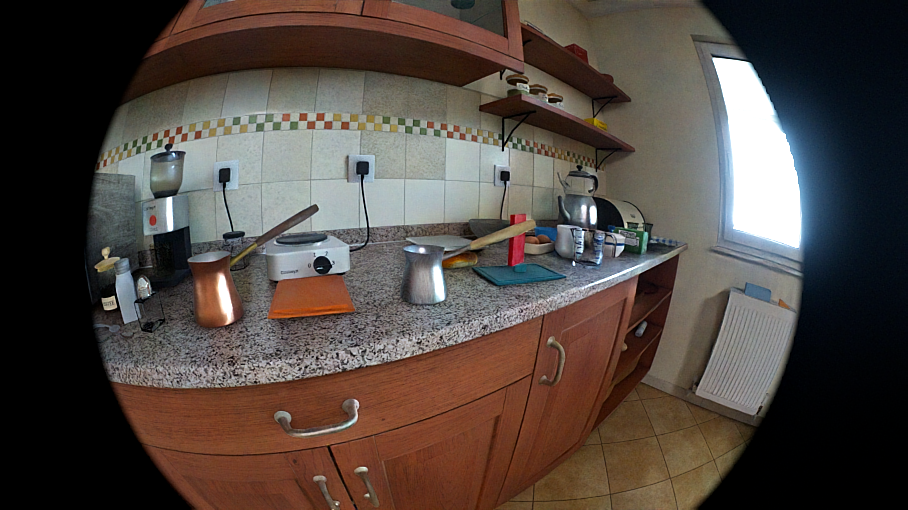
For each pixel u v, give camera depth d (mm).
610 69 1359
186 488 164
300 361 259
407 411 381
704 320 1053
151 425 152
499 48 636
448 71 805
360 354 295
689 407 1004
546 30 1143
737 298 787
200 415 213
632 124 1346
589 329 630
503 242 962
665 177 1231
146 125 392
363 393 338
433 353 385
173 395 190
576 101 1337
